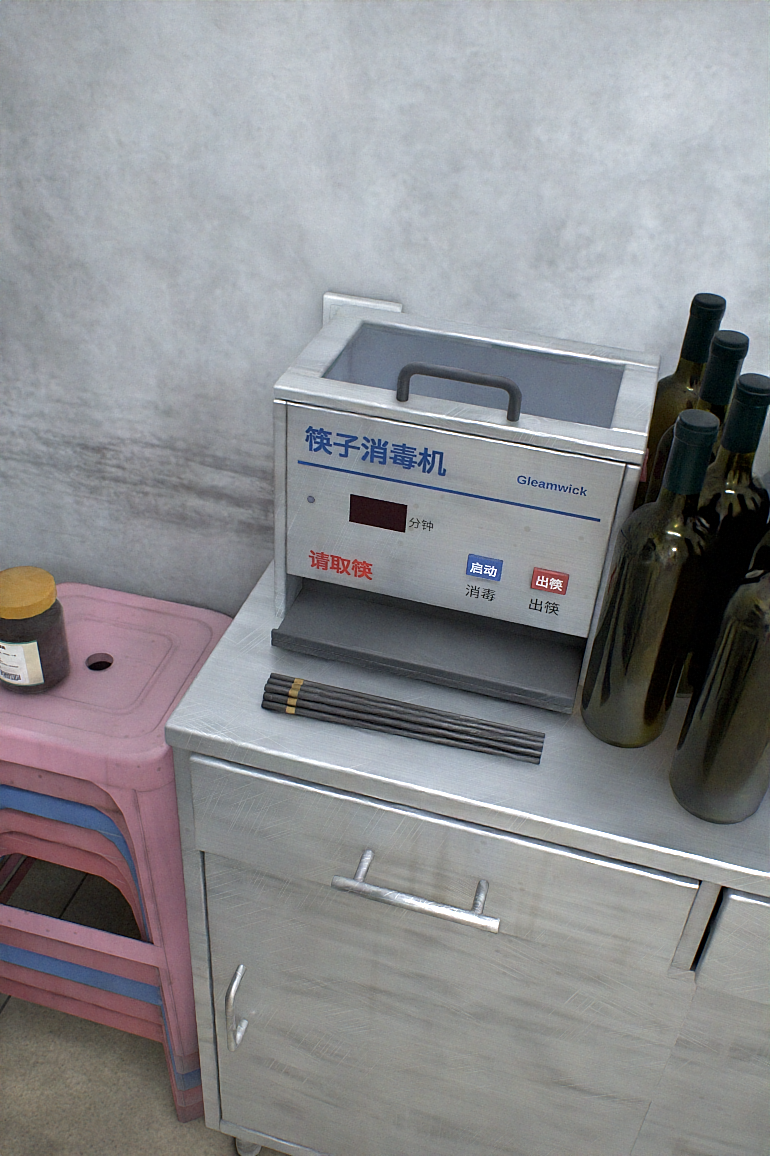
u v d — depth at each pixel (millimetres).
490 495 859
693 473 758
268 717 903
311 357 903
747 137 932
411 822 866
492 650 966
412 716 888
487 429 827
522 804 840
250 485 1294
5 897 1490
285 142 1046
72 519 1406
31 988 1368
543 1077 1052
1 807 1208
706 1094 1018
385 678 951
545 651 969
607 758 886
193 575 1403
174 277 1163
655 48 913
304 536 935
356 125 1018
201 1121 1418
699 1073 1002
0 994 1549
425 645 967
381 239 1075
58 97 1084
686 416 748
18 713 1160
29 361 1280
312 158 1047
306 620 986
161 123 1070
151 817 1153
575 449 815
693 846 815
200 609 1321
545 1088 1062
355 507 902
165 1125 1411
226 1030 1096
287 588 981
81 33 1041
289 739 883
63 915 1663
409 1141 1197
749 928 827
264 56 1005
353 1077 1152
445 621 997
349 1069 1145
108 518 1387
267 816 913
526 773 867
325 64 994
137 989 1297
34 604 1119
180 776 940
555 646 976
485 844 856
